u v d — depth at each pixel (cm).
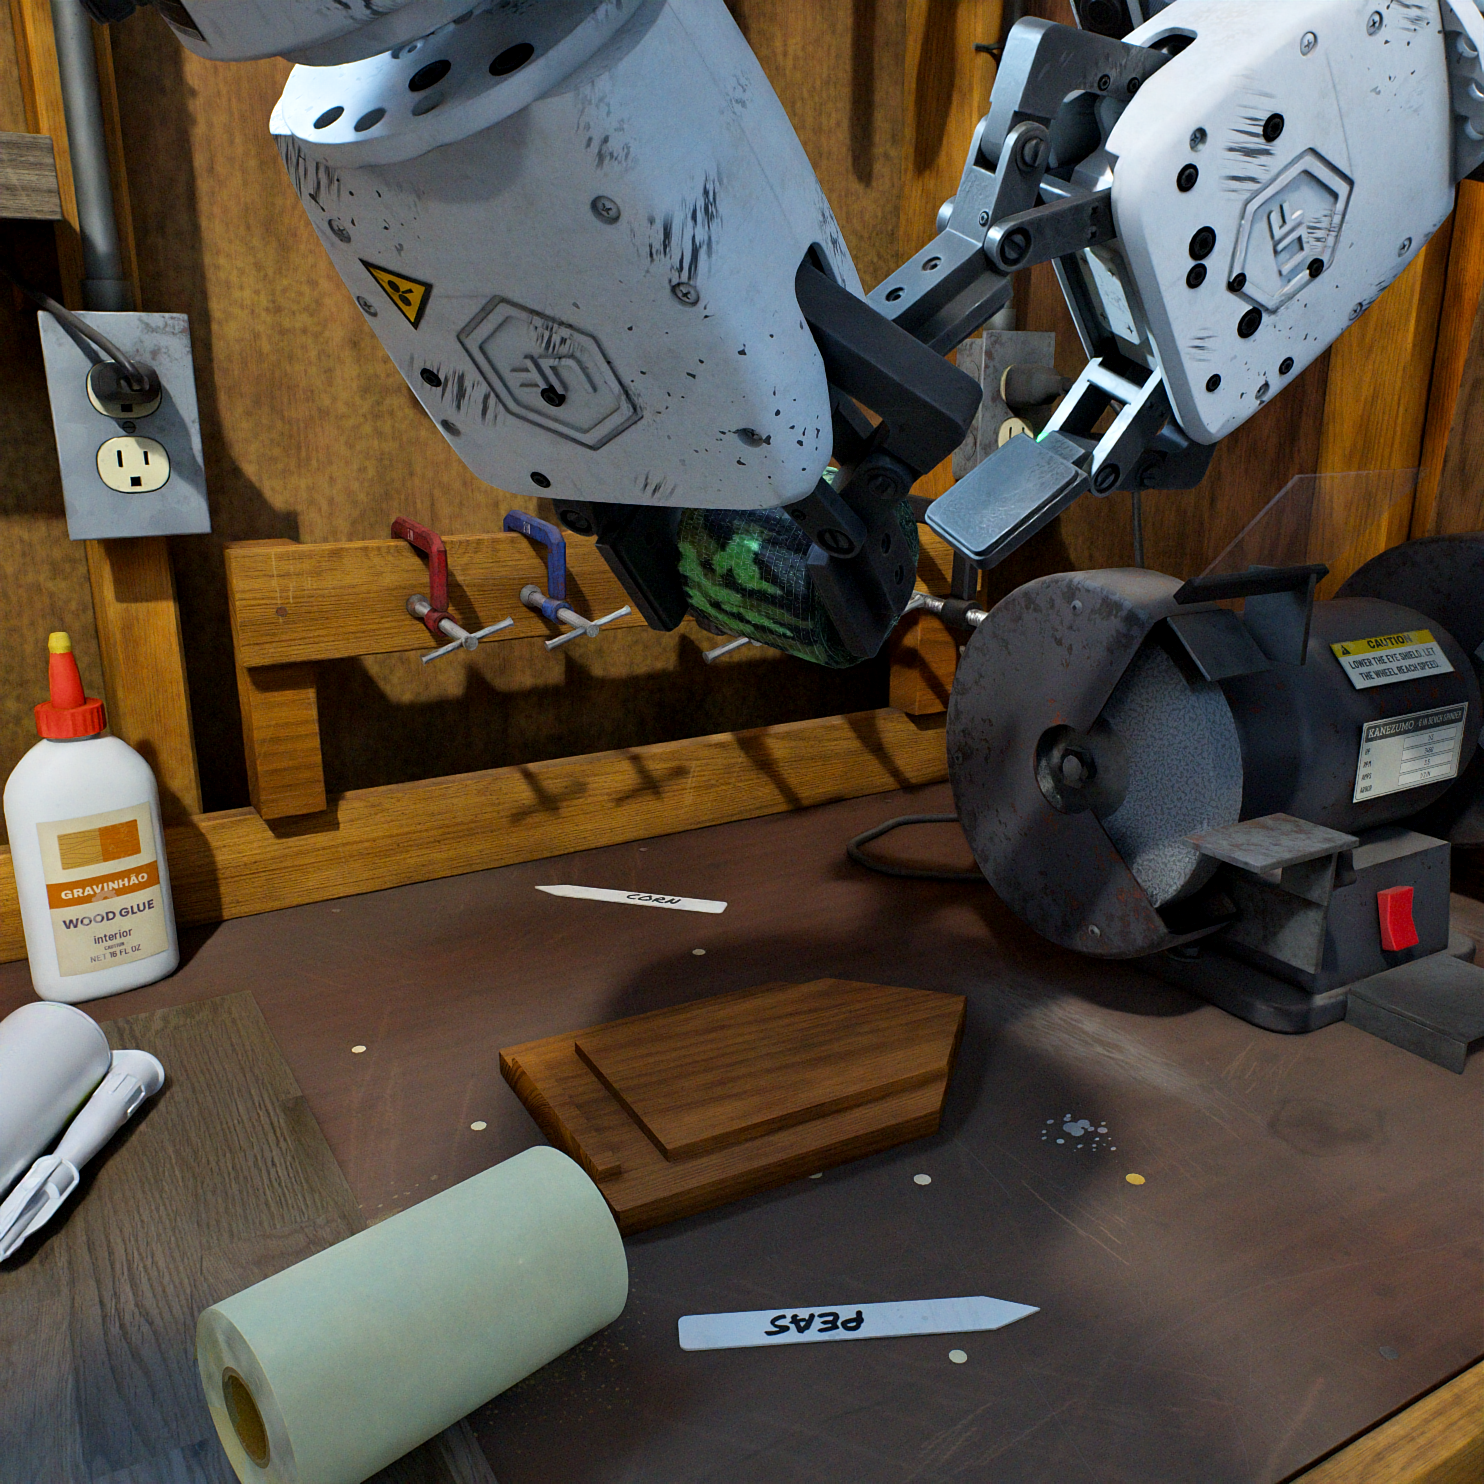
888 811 98.1
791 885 83.9
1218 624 56.8
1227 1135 56.3
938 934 76.5
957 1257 48.5
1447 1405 41.5
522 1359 39.9
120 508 68.5
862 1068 58.0
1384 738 63.7
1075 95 33.3
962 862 87.8
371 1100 59.0
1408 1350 43.9
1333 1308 45.9
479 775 85.3
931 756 103.9
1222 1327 44.9
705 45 22.4
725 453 26.9
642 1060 58.7
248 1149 55.0
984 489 38.6
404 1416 36.9
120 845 67.2
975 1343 44.2
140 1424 40.6
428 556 75.7
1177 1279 47.3
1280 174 32.8
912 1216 50.9
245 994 68.8
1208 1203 51.7
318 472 85.5
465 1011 67.3
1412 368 126.5
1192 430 36.8
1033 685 63.2
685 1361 43.4
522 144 22.1
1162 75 31.6
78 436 66.7
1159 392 37.0
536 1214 41.3
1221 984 67.0
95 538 68.2
